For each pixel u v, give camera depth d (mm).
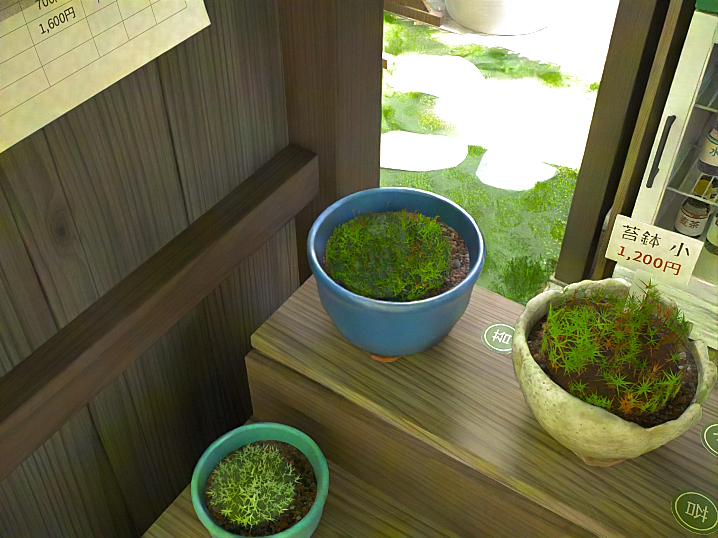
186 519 577
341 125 666
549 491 499
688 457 517
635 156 1729
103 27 478
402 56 2857
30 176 478
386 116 2580
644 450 471
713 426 533
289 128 697
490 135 2514
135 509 726
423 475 546
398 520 577
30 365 528
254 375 598
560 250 1984
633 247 483
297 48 636
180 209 612
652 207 1739
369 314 514
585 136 2512
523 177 2361
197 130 593
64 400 536
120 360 571
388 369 567
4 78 435
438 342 564
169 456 740
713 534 479
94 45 476
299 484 540
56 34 453
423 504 570
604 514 488
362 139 708
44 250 511
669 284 1834
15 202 476
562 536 496
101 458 651
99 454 646
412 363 571
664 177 1679
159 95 544
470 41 2939
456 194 2305
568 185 2328
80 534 668
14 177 468
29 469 581
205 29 558
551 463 513
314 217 751
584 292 527
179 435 741
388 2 3075
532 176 2364
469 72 2776
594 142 1747
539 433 530
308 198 711
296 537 515
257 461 535
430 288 519
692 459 516
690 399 476
